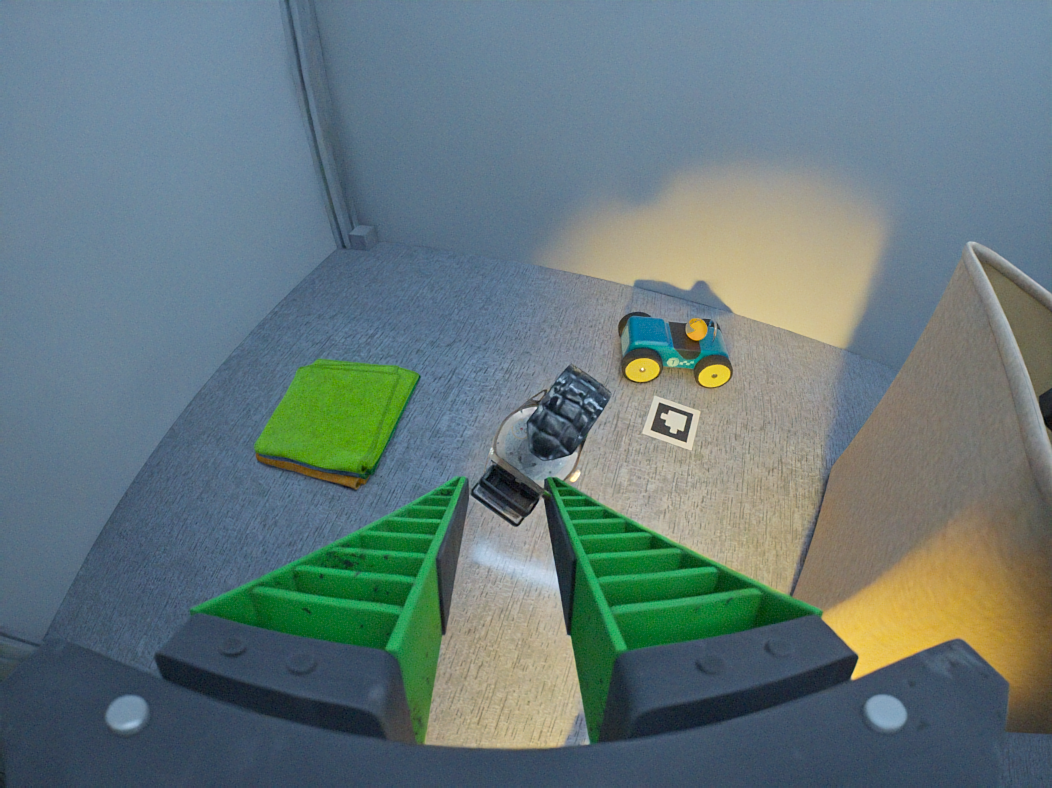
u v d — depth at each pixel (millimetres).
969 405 156
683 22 343
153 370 453
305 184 634
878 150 346
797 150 404
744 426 491
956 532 131
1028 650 89
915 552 162
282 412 487
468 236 706
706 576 77
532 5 381
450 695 315
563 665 333
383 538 98
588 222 610
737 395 523
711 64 371
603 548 100
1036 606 79
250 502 433
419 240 748
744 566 381
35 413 279
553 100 481
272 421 476
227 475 455
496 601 373
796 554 382
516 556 402
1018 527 91
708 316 623
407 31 444
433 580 85
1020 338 204
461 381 545
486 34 428
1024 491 90
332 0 414
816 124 367
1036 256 286
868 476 292
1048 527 75
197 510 421
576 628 85
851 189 402
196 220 454
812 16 269
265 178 546
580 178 559
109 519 399
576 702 310
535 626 357
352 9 425
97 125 255
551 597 375
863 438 348
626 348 527
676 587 77
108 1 186
